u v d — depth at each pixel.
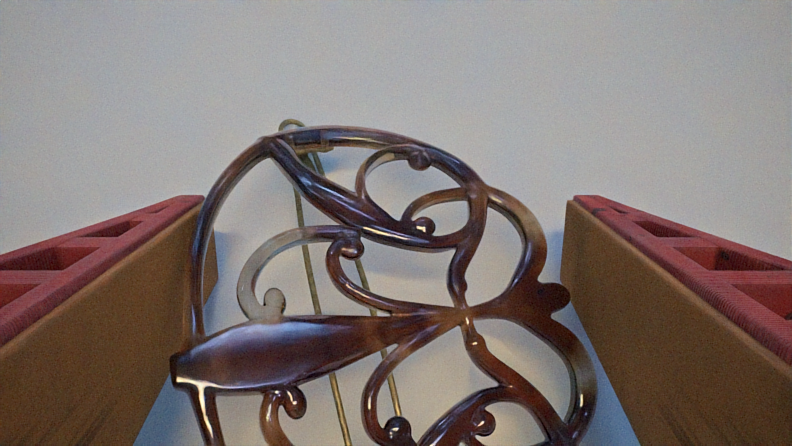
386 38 0.130
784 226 0.111
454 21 0.132
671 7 0.133
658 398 0.063
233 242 0.110
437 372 0.100
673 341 0.060
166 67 0.127
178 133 0.120
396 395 0.089
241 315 0.104
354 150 0.118
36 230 0.111
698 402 0.055
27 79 0.126
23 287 0.058
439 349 0.101
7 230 0.111
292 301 0.105
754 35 0.130
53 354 0.052
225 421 0.096
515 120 0.121
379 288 0.106
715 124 0.120
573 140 0.119
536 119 0.121
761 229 0.110
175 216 0.085
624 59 0.127
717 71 0.126
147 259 0.072
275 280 0.106
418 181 0.115
